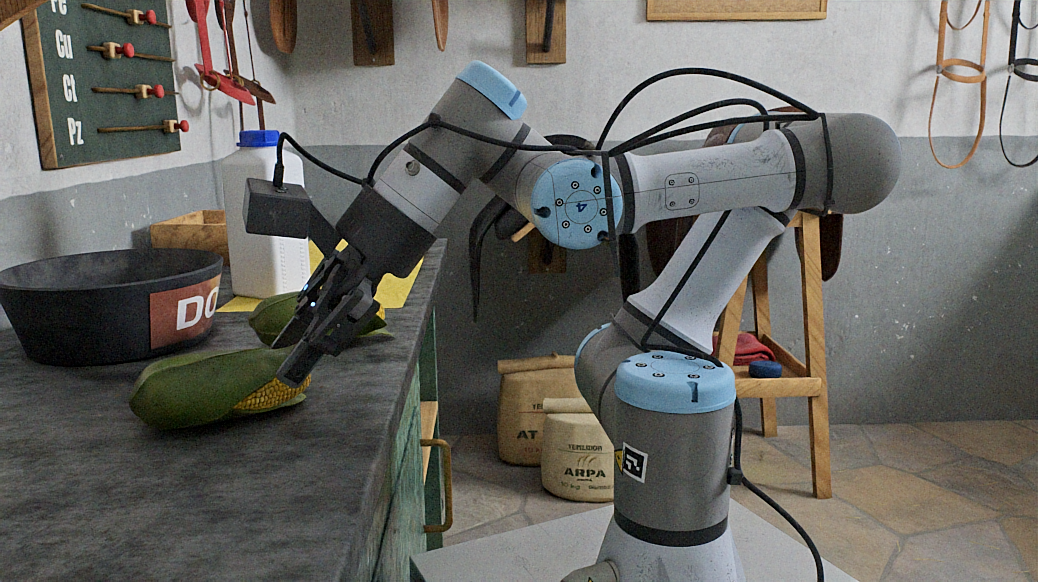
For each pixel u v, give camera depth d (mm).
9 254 982
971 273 2575
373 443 609
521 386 2320
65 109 1077
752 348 2299
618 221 555
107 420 661
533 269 2495
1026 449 2457
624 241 2232
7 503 522
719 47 2392
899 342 2619
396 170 649
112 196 1254
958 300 2594
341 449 599
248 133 1032
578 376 746
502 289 2531
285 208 607
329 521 494
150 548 466
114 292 775
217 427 644
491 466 2391
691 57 2396
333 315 618
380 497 657
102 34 1185
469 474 2344
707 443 572
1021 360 2650
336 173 668
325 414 669
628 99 577
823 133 579
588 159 574
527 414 2331
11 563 452
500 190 671
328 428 639
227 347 863
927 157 2487
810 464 2376
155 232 1313
